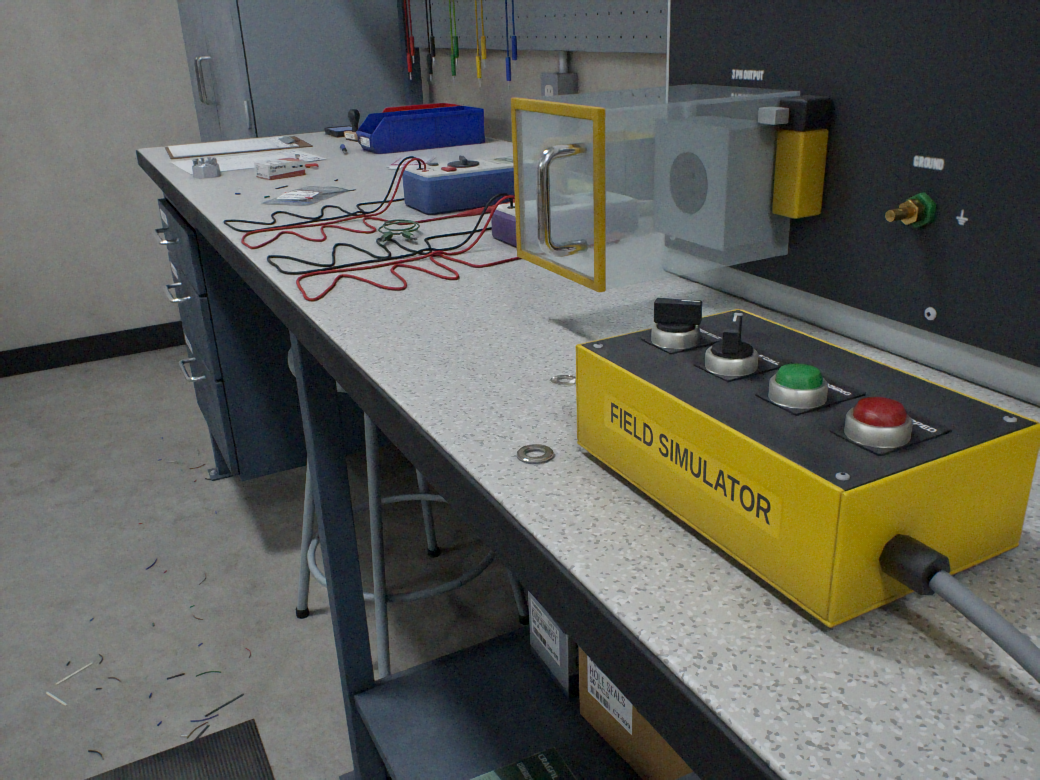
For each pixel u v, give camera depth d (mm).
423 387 691
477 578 2001
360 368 741
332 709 1636
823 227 746
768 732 349
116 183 3271
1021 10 561
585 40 1622
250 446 1986
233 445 1969
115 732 1603
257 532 2220
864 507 377
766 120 712
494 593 1947
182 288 2092
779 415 442
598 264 695
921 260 666
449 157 1844
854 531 379
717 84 824
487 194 1329
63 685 1724
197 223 1444
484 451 585
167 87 3245
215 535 2214
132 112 3219
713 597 430
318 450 1206
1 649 1833
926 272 665
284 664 1756
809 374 446
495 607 1900
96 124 3178
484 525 546
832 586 387
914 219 645
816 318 781
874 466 390
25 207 3160
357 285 967
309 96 2451
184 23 2969
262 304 1894
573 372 708
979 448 403
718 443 439
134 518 2307
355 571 1297
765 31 757
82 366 3382
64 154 3163
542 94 1829
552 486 538
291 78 2414
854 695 365
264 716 1626
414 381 703
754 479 420
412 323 838
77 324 3366
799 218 768
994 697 361
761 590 434
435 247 1116
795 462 396
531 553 489
